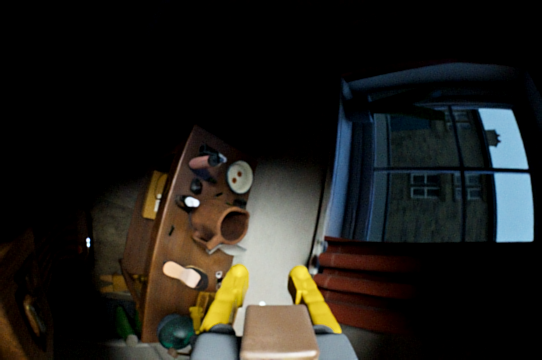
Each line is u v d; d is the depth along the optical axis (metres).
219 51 1.193
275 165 0.825
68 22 0.500
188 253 0.600
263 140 0.932
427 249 0.335
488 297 0.160
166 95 1.241
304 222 0.648
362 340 0.383
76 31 0.587
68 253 0.594
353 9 0.676
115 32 0.830
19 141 0.455
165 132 1.266
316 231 0.608
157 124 1.214
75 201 0.723
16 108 0.388
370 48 0.587
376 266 0.375
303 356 0.055
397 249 0.387
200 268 0.632
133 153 1.097
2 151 0.344
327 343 0.078
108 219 0.969
